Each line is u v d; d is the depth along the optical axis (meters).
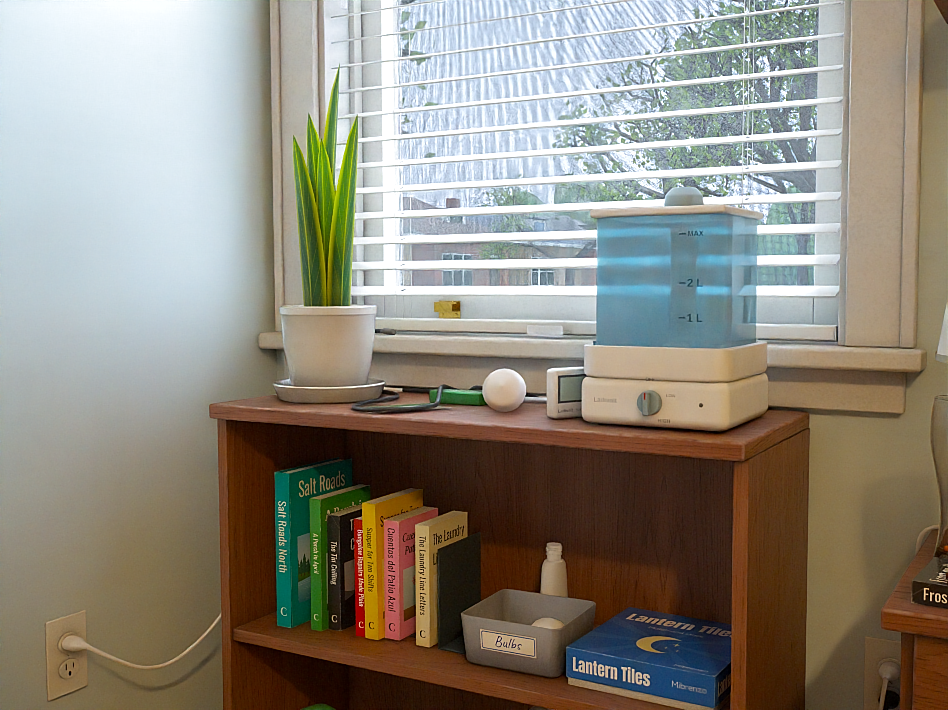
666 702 1.311
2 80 1.433
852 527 1.447
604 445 1.263
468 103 1.745
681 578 1.554
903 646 1.061
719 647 1.374
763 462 1.250
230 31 1.806
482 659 1.444
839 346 1.429
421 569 1.516
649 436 1.235
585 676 1.366
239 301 1.845
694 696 1.289
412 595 1.574
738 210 1.269
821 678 1.481
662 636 1.417
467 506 1.729
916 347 1.393
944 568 1.094
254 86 1.861
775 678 1.330
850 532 1.449
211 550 1.804
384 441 1.803
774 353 1.428
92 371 1.577
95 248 1.575
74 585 1.560
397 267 1.811
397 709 1.823
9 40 1.440
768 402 1.477
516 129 1.676
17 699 1.482
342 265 1.605
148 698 1.691
